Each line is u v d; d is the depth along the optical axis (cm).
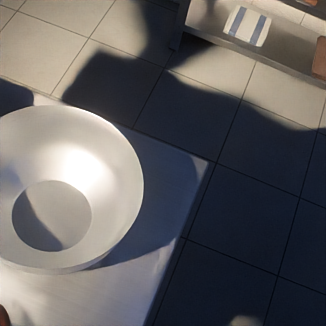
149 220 67.9
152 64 198.9
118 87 190.4
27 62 186.8
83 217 65.6
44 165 66.5
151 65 198.6
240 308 161.6
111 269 63.7
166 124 187.3
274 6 204.6
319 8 171.0
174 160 72.9
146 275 64.4
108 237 63.0
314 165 193.5
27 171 65.6
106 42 199.2
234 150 188.6
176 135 186.1
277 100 204.2
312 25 206.1
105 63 194.3
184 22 191.8
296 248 175.7
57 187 66.7
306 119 203.0
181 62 202.5
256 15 201.7
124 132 73.2
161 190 70.3
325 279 172.7
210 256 167.5
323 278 172.7
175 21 212.3
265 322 161.2
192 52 206.2
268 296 165.5
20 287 60.1
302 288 169.3
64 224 64.6
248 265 169.0
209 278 164.0
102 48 197.4
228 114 195.6
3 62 184.6
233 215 176.2
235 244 171.4
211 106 195.6
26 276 60.9
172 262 163.7
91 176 67.0
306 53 200.0
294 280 170.0
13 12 196.6
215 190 179.2
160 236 67.2
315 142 198.7
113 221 64.3
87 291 61.8
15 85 72.9
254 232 175.0
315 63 196.2
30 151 65.6
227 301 161.7
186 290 160.5
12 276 60.5
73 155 67.1
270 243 174.4
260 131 195.2
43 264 60.1
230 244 171.0
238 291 164.1
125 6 210.4
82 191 67.1
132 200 62.9
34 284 60.7
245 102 200.1
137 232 66.7
